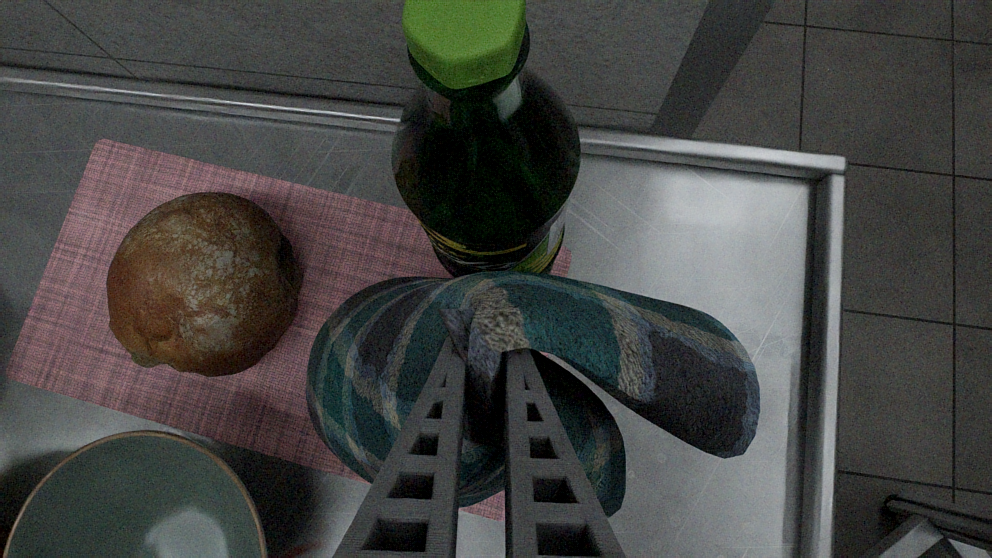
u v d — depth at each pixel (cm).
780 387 33.3
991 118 123.6
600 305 13.7
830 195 33.7
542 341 11.7
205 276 30.1
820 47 128.9
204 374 32.8
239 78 47.2
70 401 35.6
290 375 34.9
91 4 39.7
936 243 119.3
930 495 110.3
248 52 43.0
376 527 7.9
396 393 16.9
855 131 124.8
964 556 95.5
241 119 38.5
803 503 31.7
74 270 37.0
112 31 42.8
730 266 34.8
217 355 31.3
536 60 38.8
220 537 32.3
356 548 7.5
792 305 34.1
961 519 90.7
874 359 115.7
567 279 15.4
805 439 32.7
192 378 35.2
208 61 45.2
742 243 35.0
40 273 37.3
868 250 119.8
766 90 127.7
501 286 12.7
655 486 32.7
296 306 34.8
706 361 14.3
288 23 38.7
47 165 38.7
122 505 31.3
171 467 30.8
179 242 30.5
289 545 33.2
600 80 40.0
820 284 33.1
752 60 129.3
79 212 37.8
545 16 34.2
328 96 48.1
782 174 35.2
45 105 39.6
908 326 116.5
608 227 35.7
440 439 9.4
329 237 36.4
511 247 21.4
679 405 13.5
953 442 111.9
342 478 33.8
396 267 35.8
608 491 16.9
